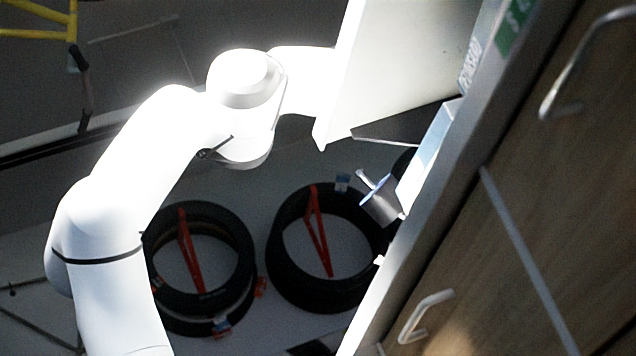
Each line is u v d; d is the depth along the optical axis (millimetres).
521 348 1181
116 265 1620
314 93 1869
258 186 7740
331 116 1656
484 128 1052
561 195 1002
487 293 1220
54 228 1650
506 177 1093
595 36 802
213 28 6149
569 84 860
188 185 7676
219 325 7081
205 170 7714
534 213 1061
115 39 5862
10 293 7217
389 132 1748
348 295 7172
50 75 5917
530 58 951
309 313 7424
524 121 1024
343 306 7340
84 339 1632
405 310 1486
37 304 7214
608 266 963
